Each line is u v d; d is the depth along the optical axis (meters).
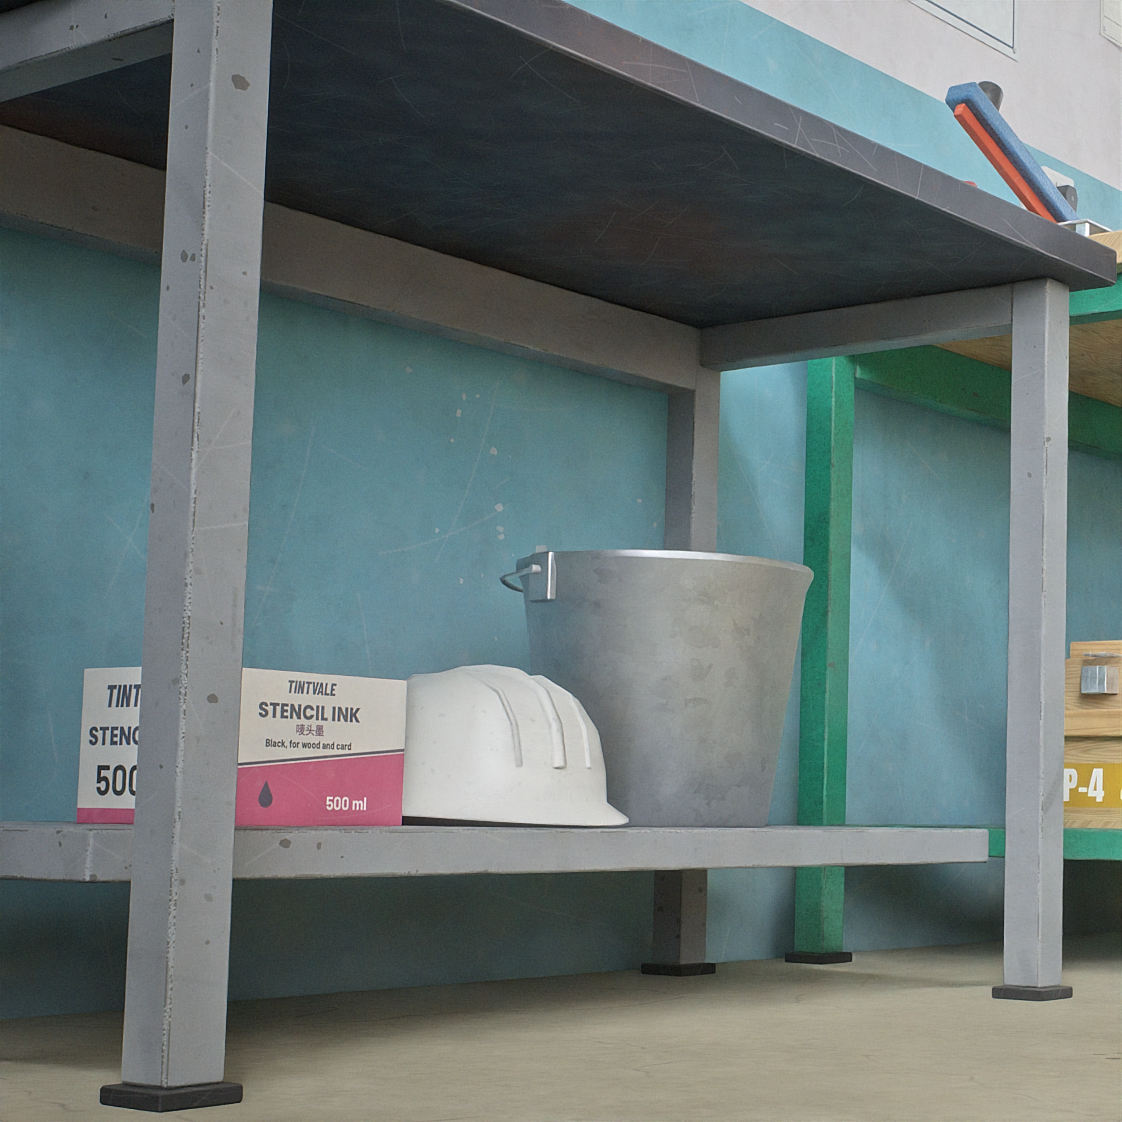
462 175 1.871
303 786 1.658
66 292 1.899
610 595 1.970
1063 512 2.203
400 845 1.571
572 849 1.719
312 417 2.119
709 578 1.980
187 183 1.358
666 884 2.407
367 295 2.048
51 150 1.775
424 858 1.590
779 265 2.167
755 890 2.661
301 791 1.656
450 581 2.262
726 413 2.649
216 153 1.354
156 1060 1.302
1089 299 2.471
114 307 1.938
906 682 2.948
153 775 1.327
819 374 2.676
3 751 1.833
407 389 2.222
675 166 1.837
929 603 3.001
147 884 1.321
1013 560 2.189
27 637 1.855
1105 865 3.381
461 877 2.259
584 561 1.972
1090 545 3.379
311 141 1.781
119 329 1.942
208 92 1.354
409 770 1.779
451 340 2.276
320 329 2.131
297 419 2.104
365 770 1.713
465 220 2.015
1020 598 2.180
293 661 2.089
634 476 2.505
